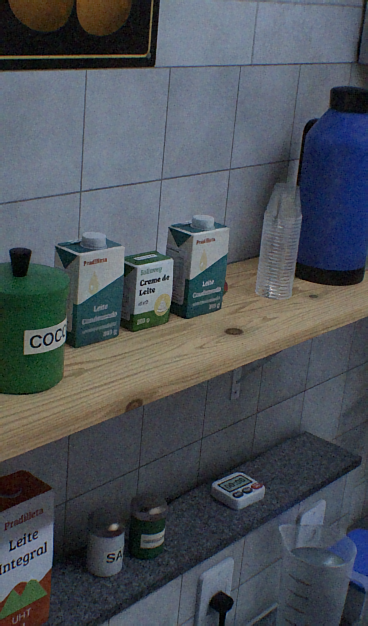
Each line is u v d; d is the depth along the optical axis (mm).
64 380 1001
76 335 1078
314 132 1352
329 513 1680
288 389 1709
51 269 991
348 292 1368
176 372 1045
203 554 1381
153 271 1137
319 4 1443
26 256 947
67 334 1088
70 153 1140
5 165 1071
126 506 1441
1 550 1098
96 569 1297
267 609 1607
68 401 954
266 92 1397
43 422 907
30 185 1107
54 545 1338
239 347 1131
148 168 1252
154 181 1269
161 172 1274
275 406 1692
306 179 1371
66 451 1297
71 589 1272
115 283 1096
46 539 1153
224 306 1265
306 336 1220
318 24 1455
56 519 1324
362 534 1692
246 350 1125
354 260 1388
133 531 1341
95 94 1142
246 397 1608
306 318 1248
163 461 1479
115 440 1372
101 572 1297
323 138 1334
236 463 1648
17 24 1031
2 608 1130
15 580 1132
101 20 1119
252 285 1360
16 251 949
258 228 1485
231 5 1290
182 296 1198
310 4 1426
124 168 1218
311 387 1772
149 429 1426
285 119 1453
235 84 1337
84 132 1147
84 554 1349
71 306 1070
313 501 1617
